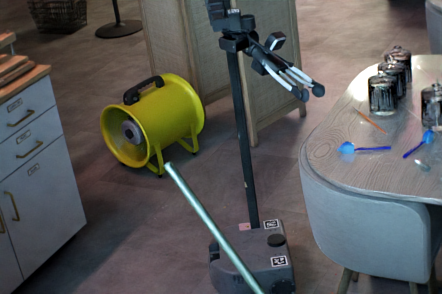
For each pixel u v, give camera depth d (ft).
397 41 17.063
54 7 21.397
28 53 19.630
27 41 20.539
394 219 7.298
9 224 10.021
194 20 13.954
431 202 6.973
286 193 12.013
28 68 10.266
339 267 10.184
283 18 13.238
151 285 10.367
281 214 11.508
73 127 15.207
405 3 19.319
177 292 10.162
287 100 13.871
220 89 14.838
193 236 11.291
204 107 14.675
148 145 12.417
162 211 12.013
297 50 13.684
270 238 9.999
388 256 7.592
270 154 13.191
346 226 7.642
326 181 7.667
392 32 17.596
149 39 15.092
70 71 18.020
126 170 13.346
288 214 11.483
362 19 18.618
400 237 7.383
